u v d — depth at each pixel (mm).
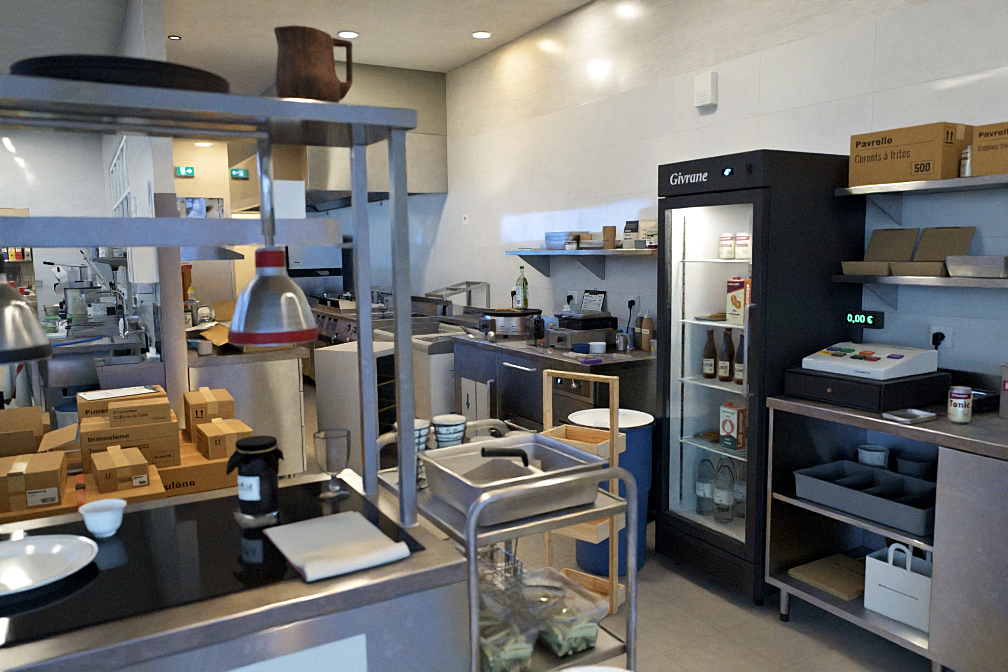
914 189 2691
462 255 6469
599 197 4736
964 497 2256
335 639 1298
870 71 3093
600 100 4658
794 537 3022
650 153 4293
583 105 4814
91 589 1297
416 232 7300
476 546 1487
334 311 7208
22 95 1150
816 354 2898
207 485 3373
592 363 3788
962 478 2257
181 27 5095
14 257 10775
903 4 2956
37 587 1308
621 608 3092
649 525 4010
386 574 1352
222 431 3496
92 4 4601
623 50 4440
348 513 1644
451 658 1418
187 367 4076
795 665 2655
